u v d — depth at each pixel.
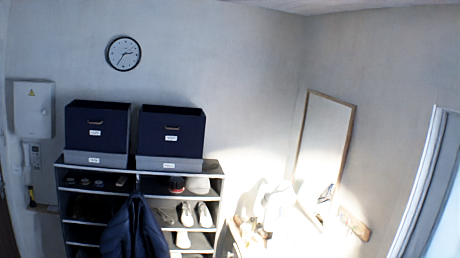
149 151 1.916
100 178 2.064
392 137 1.279
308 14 2.111
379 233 1.274
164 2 1.990
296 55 2.268
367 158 1.453
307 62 2.196
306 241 1.971
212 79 2.183
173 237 2.253
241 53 2.182
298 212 2.147
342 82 1.733
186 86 2.157
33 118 1.873
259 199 2.214
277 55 2.238
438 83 1.010
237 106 2.266
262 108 2.309
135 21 1.979
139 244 1.855
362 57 1.542
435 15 1.007
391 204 1.229
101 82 2.025
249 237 2.135
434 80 1.033
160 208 2.292
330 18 1.881
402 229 1.133
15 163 2.000
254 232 2.225
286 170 2.430
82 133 1.797
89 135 1.810
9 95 1.882
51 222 2.168
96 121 1.801
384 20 1.349
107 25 1.944
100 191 1.880
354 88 1.610
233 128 2.299
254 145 2.365
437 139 1.050
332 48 1.856
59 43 1.894
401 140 1.217
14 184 2.031
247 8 2.114
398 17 1.244
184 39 2.078
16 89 1.799
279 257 1.895
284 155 2.439
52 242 2.207
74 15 1.874
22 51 1.838
